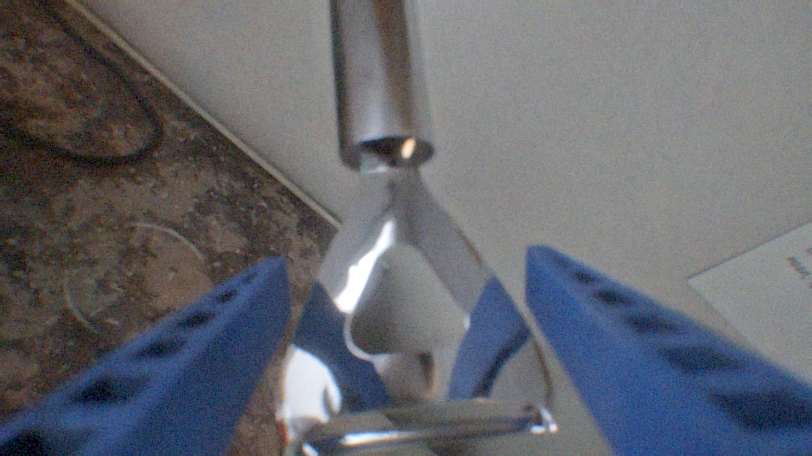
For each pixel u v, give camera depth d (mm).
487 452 586
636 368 52
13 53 311
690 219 315
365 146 92
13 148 283
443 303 443
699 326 59
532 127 310
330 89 340
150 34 359
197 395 57
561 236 356
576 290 73
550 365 449
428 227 96
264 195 382
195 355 58
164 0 337
